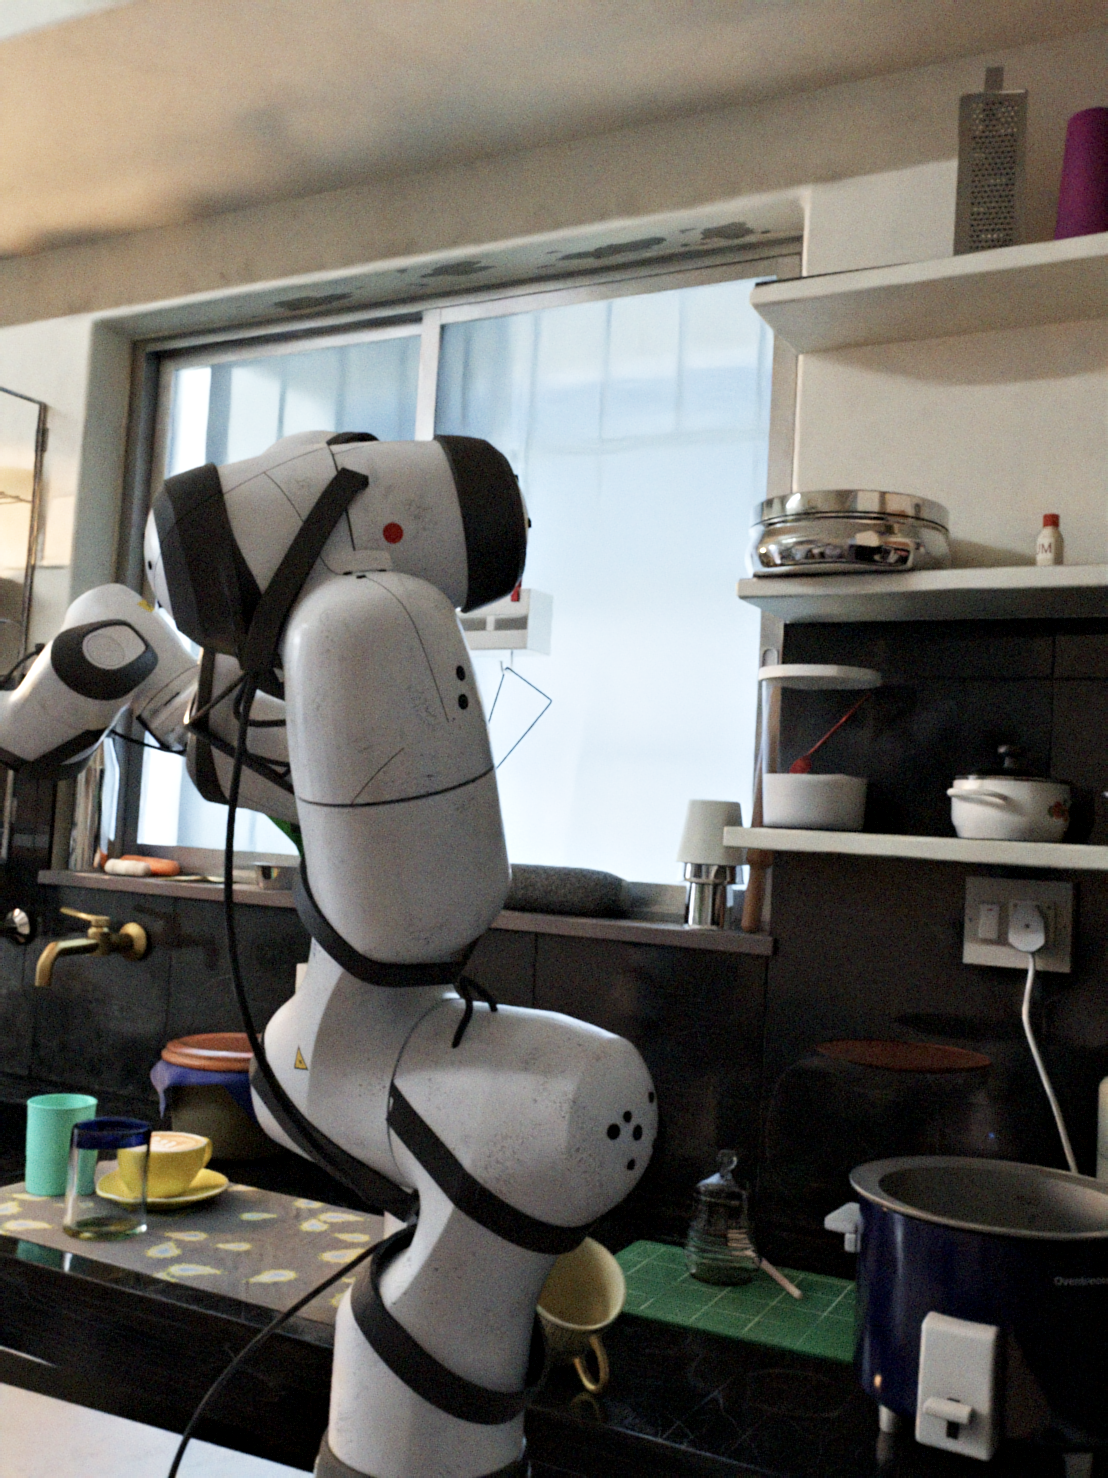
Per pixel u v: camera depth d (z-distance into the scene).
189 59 1.725
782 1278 1.391
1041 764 1.516
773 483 1.798
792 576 1.503
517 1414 0.773
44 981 1.962
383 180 2.023
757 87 1.715
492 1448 0.764
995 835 1.397
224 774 1.144
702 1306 1.323
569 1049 0.746
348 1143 0.788
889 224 1.653
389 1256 0.815
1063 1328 0.978
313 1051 0.781
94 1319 1.310
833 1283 1.414
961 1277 0.996
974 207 1.475
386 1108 0.769
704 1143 1.664
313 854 0.747
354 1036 0.774
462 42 1.654
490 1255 0.745
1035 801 1.385
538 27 1.613
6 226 2.263
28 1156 1.585
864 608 1.549
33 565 2.307
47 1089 2.152
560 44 1.646
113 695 1.376
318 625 0.713
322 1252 1.428
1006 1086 1.506
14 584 2.325
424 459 0.791
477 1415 0.752
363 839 0.722
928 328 1.587
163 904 2.104
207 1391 1.240
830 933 1.612
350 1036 0.774
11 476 2.351
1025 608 1.491
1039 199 1.571
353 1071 0.778
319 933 0.754
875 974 1.583
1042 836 1.391
